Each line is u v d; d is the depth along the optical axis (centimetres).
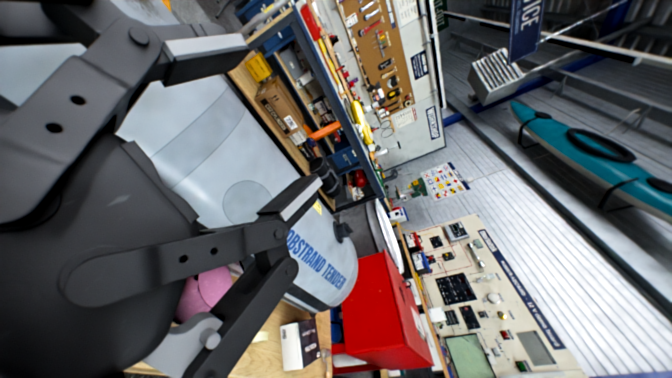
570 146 305.6
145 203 6.7
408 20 332.7
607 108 378.6
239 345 8.3
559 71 429.2
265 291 9.3
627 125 345.9
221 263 7.6
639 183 246.4
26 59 19.9
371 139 212.1
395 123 452.7
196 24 8.7
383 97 324.5
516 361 224.1
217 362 7.7
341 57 364.7
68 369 5.3
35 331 5.0
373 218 157.5
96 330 5.7
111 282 5.4
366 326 99.9
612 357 217.5
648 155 308.2
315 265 52.9
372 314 101.9
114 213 6.2
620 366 212.1
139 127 26.0
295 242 46.8
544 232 309.0
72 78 5.4
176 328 8.0
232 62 10.4
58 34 6.9
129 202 6.4
